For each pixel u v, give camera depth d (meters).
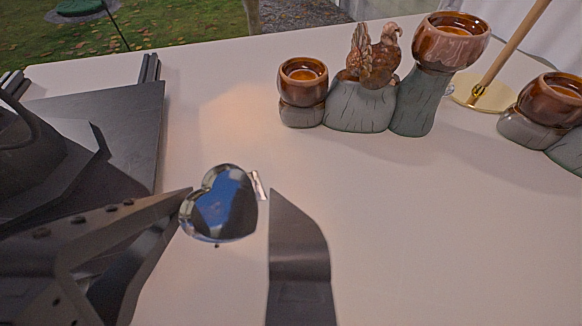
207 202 0.134
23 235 0.073
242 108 0.477
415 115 0.392
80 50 2.283
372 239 0.304
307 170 0.376
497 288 0.267
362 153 0.398
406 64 0.581
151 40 2.410
